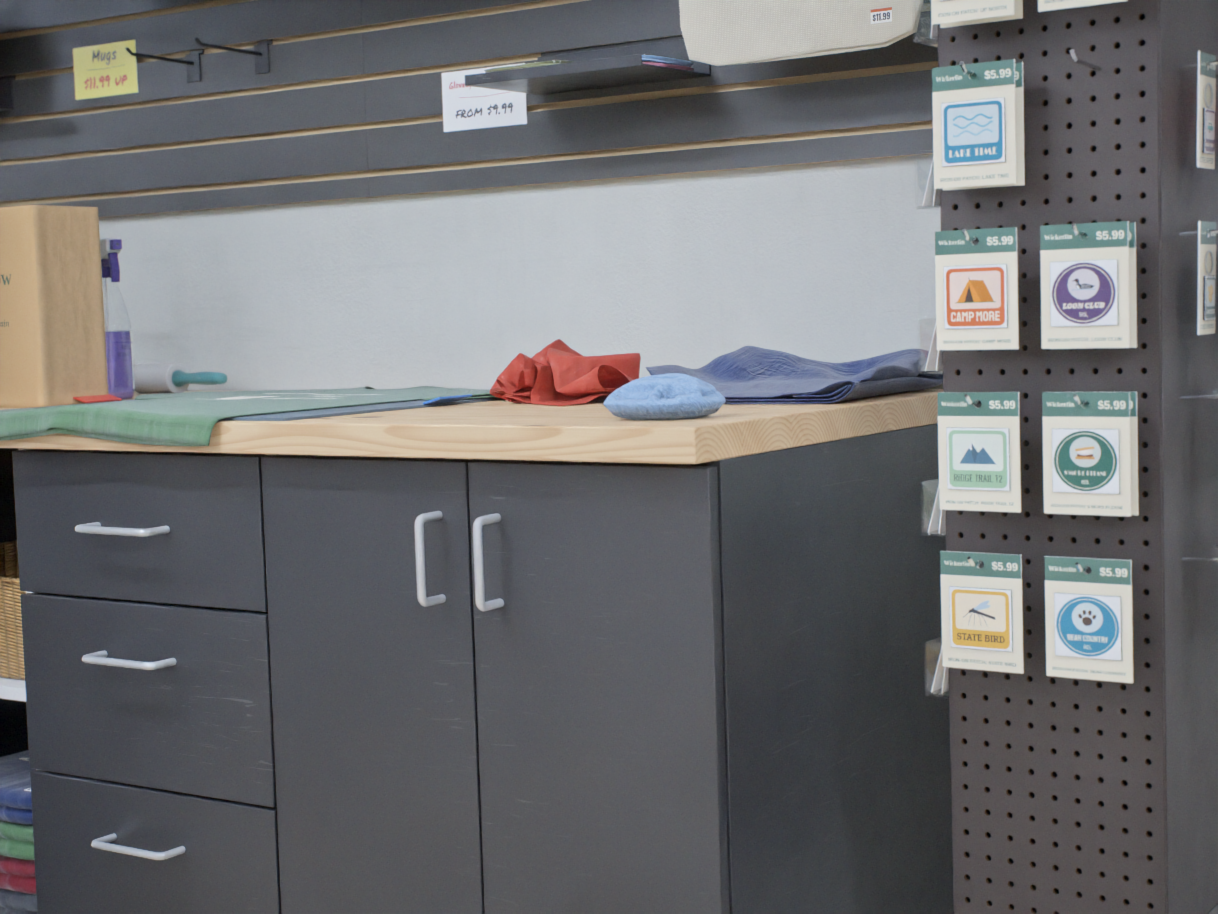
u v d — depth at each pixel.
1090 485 1.924
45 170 3.478
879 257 2.582
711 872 1.990
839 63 2.570
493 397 2.627
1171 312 1.949
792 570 2.101
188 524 2.384
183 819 2.434
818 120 2.595
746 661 2.018
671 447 1.938
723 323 2.727
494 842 2.151
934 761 2.428
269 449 2.254
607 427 1.981
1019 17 1.950
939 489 2.019
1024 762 2.046
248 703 2.351
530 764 2.113
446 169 2.977
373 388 3.015
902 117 2.525
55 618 2.540
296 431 2.227
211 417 2.304
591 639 2.051
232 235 3.256
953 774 2.094
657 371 2.421
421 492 2.168
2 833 2.805
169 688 2.428
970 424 1.993
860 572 2.242
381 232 3.070
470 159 2.933
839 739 2.204
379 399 2.583
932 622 2.416
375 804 2.247
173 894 2.456
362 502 2.219
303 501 2.271
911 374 2.410
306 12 3.094
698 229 2.737
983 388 2.035
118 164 3.370
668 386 2.043
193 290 3.320
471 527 2.131
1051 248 1.928
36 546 2.549
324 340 3.159
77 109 3.420
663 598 1.995
